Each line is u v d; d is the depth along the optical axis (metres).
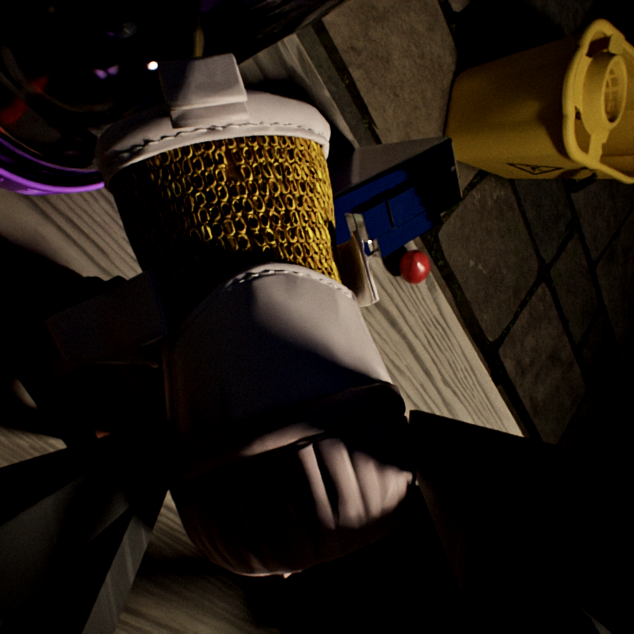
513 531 0.061
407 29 1.403
